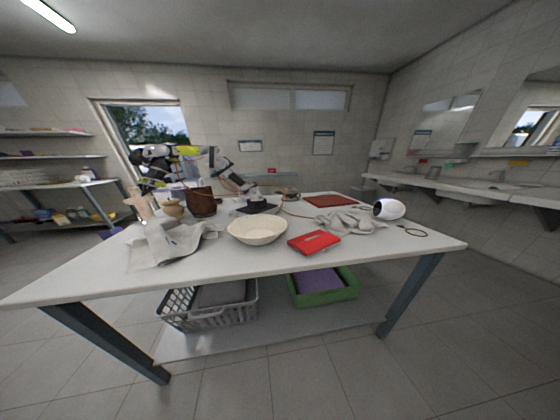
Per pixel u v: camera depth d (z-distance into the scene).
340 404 0.611
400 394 0.631
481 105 1.351
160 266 0.402
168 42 1.419
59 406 0.628
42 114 1.775
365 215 0.572
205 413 0.599
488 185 1.276
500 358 0.731
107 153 2.057
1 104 1.751
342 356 0.756
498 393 0.626
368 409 0.597
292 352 0.777
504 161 1.270
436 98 1.655
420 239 0.489
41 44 1.396
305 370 0.711
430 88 1.695
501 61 1.219
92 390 0.669
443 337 0.820
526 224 1.206
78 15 1.132
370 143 2.548
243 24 1.252
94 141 1.972
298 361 0.743
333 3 1.102
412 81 1.861
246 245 0.486
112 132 2.015
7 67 1.566
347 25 1.294
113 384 0.685
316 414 0.589
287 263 0.398
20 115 1.752
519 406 0.593
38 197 2.189
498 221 1.345
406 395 0.628
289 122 2.209
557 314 0.916
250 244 0.471
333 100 2.240
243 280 0.917
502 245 1.341
